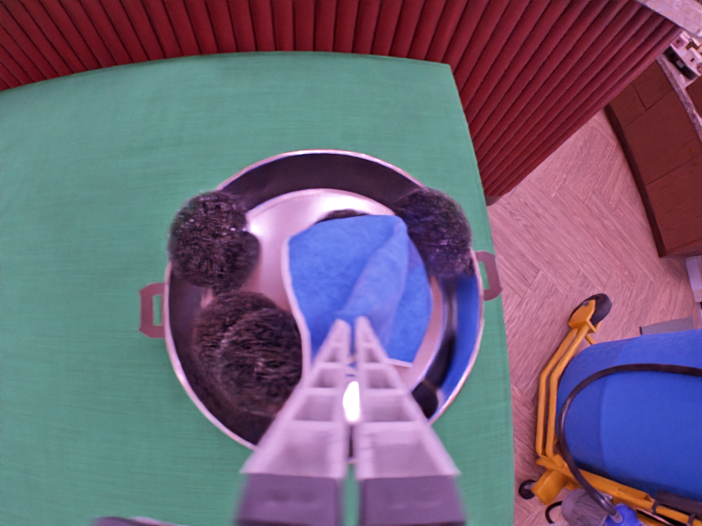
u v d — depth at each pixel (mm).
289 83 397
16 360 263
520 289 1152
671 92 1065
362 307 150
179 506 254
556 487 839
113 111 359
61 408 260
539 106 657
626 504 569
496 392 321
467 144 403
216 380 257
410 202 291
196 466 268
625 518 528
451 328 314
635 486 605
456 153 396
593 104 624
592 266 1228
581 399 825
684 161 1071
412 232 297
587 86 569
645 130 1264
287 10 430
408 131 396
